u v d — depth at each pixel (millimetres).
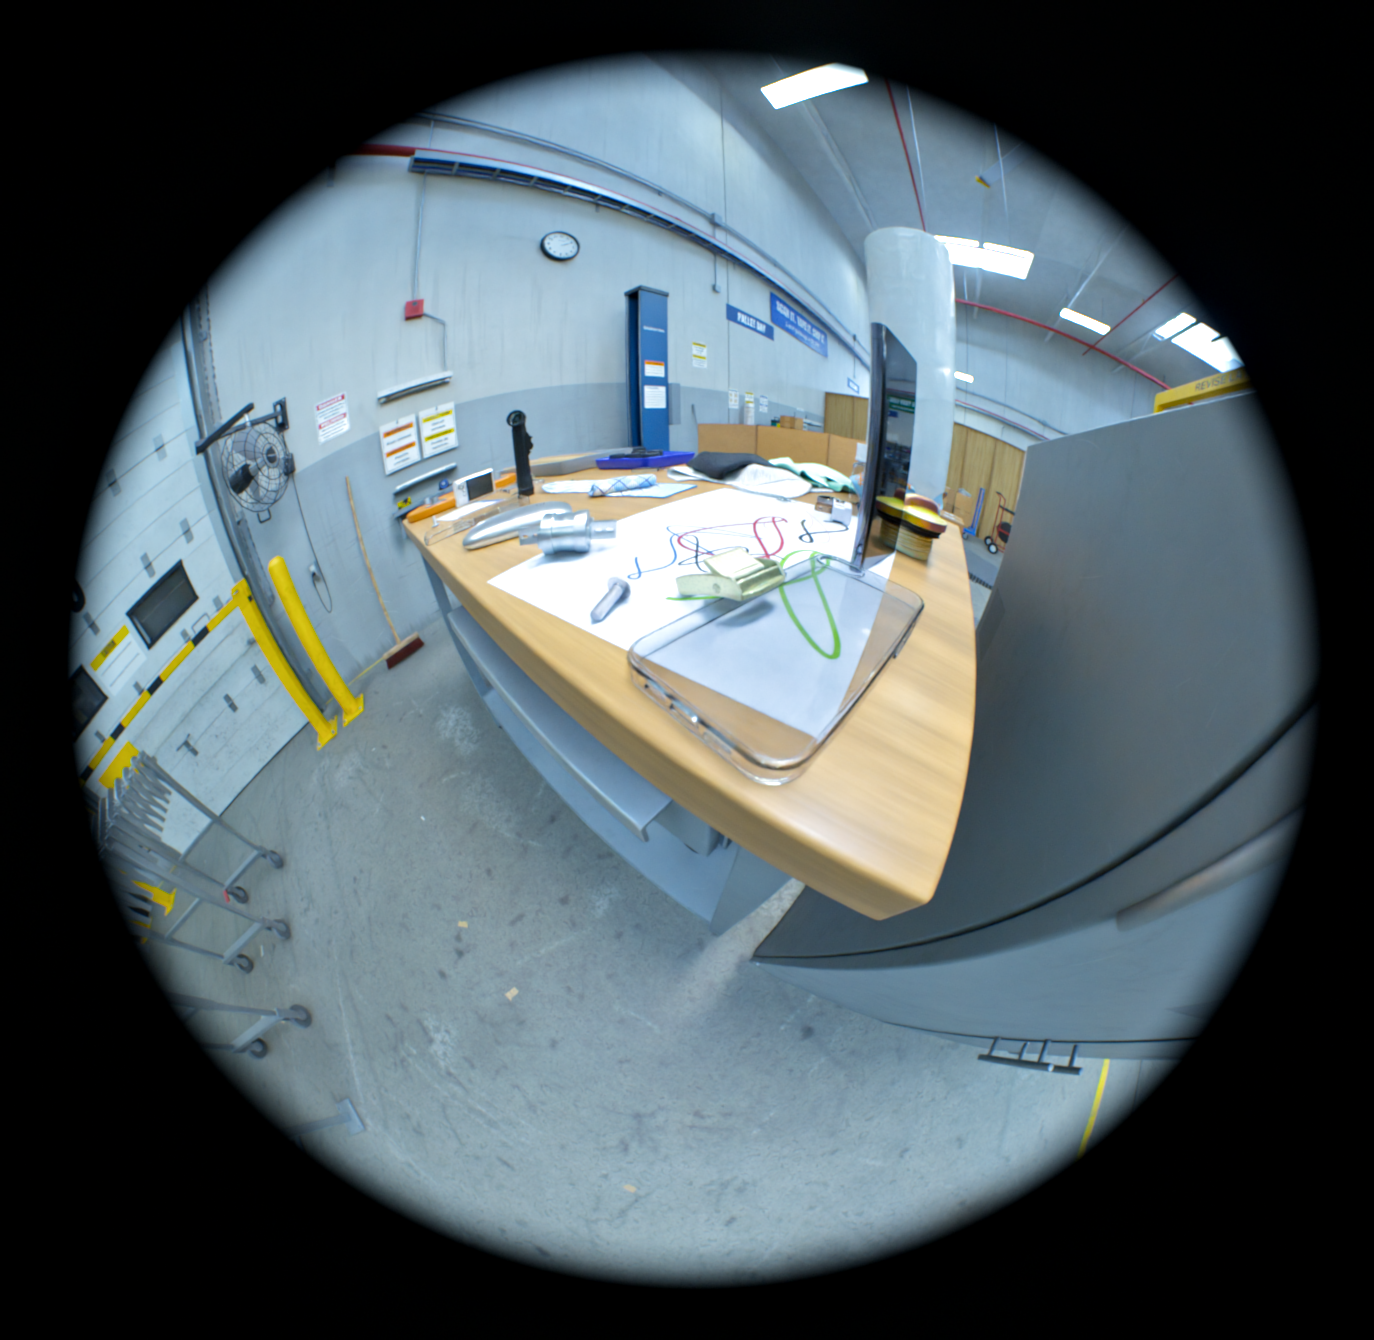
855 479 273
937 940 102
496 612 156
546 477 610
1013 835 95
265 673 701
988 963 55
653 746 98
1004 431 4754
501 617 151
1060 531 119
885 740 93
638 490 354
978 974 62
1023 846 81
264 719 710
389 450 1018
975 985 67
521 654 149
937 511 200
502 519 243
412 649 1586
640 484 356
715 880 645
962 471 3769
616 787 185
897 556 217
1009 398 3867
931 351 172
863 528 166
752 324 2492
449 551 258
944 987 88
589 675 118
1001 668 218
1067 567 110
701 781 89
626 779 190
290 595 659
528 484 414
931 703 104
